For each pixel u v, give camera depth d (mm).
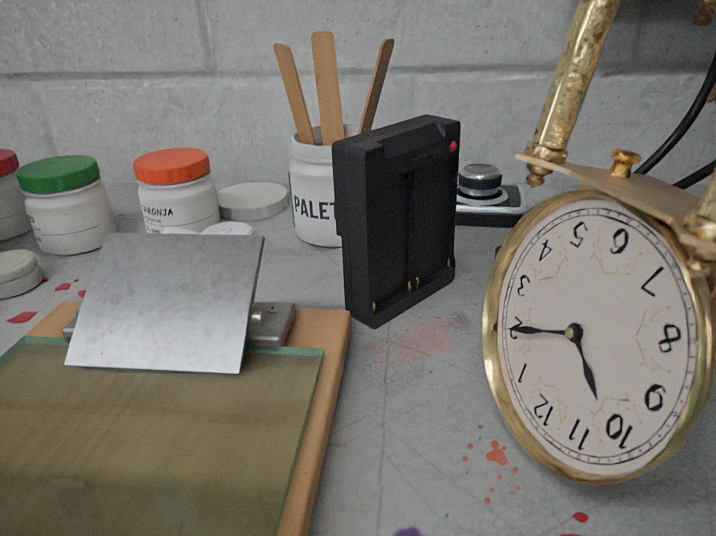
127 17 529
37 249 447
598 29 195
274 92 547
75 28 540
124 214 506
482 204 444
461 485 228
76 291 383
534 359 238
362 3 498
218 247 292
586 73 201
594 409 206
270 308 296
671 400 176
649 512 214
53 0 529
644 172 458
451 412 266
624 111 516
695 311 163
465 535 208
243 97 553
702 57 487
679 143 525
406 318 338
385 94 535
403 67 521
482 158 554
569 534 206
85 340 274
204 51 536
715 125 513
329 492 228
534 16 487
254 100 553
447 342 315
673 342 177
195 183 426
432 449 246
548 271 233
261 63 534
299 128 400
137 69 552
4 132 603
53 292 383
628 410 192
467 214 445
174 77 555
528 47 500
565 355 221
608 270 203
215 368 261
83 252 434
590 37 196
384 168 290
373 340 319
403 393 279
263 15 513
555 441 224
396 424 260
